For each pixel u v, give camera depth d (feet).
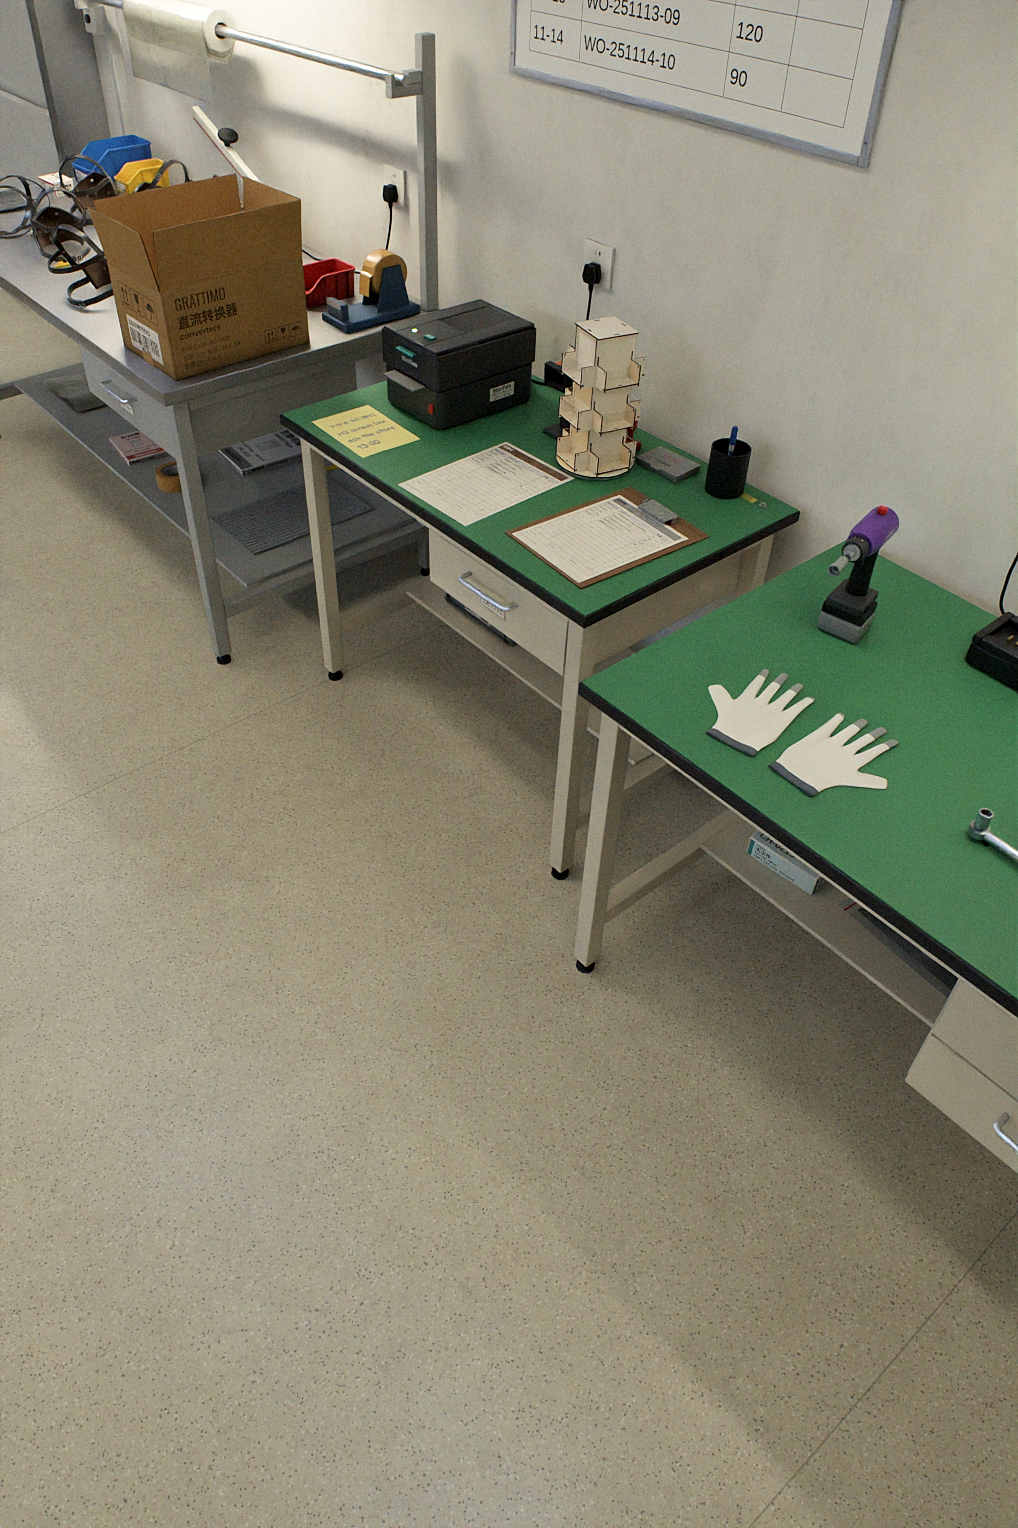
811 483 6.957
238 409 8.401
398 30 8.038
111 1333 5.457
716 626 6.005
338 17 8.498
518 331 7.825
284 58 9.287
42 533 11.108
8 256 9.787
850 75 5.544
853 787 5.080
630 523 6.775
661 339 7.404
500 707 9.238
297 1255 5.793
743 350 6.909
